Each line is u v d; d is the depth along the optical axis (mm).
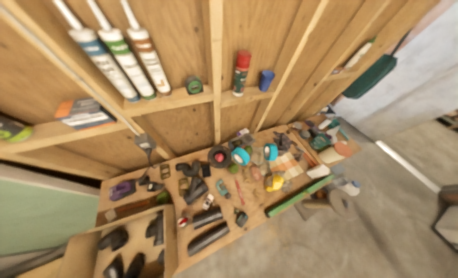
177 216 619
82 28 267
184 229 592
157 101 456
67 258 413
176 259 513
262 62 574
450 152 2111
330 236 1237
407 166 1837
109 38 281
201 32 386
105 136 573
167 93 461
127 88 391
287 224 1263
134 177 706
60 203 589
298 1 419
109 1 271
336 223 1310
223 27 398
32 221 609
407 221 1388
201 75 508
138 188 675
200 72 495
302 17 434
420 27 1418
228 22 391
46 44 237
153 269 503
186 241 567
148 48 330
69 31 263
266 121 1160
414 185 1666
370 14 509
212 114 684
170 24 342
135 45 320
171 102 465
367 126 2060
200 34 389
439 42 1278
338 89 997
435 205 1529
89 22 284
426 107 1492
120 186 641
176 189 691
